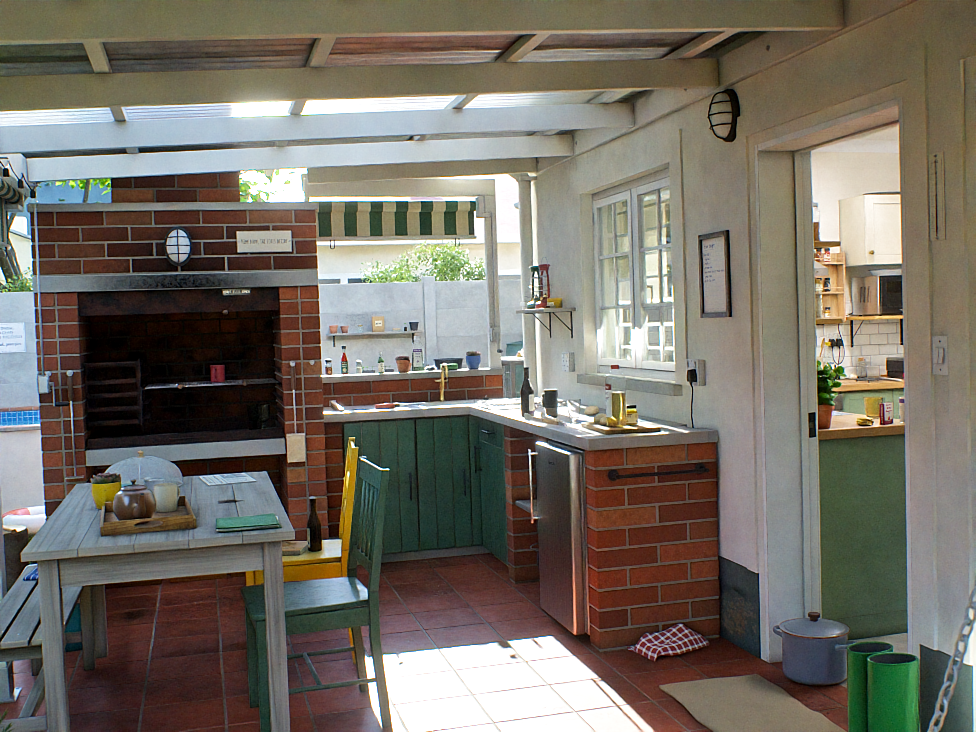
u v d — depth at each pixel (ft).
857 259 24.373
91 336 20.393
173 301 18.996
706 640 14.645
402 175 21.208
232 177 19.522
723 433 14.821
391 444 20.398
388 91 13.056
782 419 13.785
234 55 12.530
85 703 13.190
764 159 13.606
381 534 12.022
